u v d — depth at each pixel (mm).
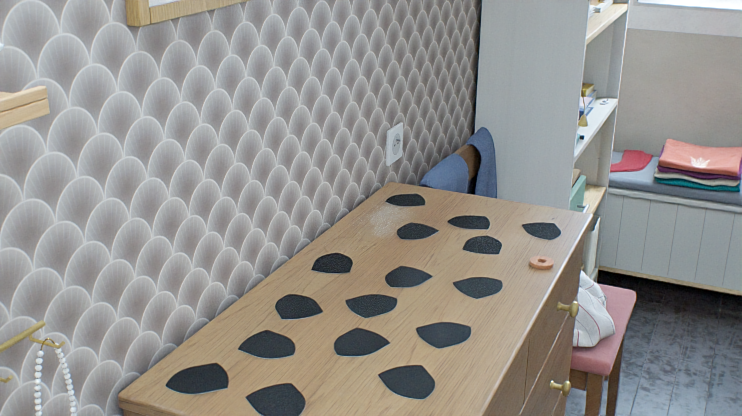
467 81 2500
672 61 3546
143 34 1144
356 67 1780
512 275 1546
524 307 1433
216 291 1415
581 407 2698
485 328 1366
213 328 1356
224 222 1404
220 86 1331
